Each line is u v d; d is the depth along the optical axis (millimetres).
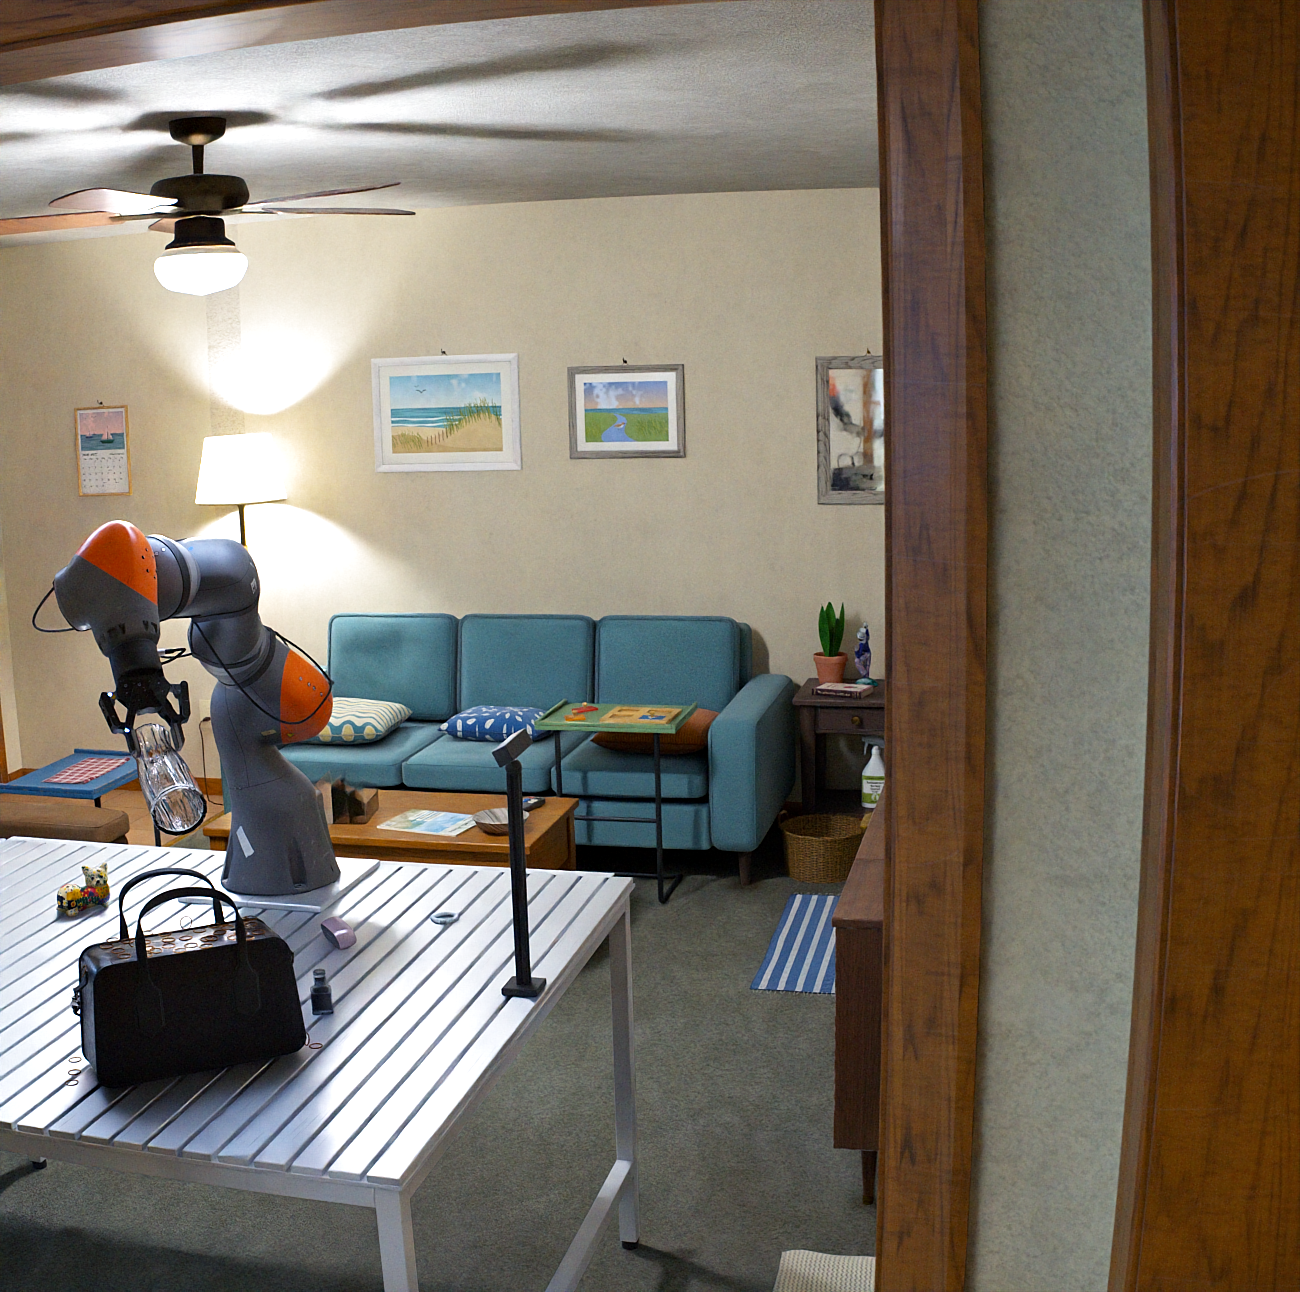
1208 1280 932
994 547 1003
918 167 962
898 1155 1081
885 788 1046
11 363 7151
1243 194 820
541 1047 4551
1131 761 1007
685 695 6381
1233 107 813
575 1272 2978
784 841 5980
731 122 4320
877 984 3450
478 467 6727
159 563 2652
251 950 2443
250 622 2984
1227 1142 914
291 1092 2366
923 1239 1086
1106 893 1026
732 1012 4768
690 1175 3795
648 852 6334
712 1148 3928
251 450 6594
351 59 3164
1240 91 810
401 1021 2632
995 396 986
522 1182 3776
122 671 2430
